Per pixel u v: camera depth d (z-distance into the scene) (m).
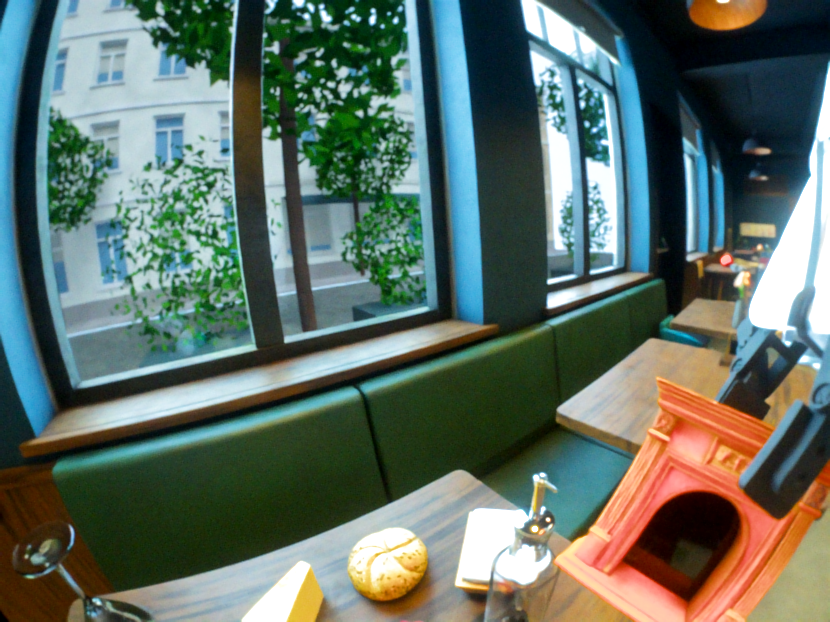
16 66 0.269
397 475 0.736
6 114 0.285
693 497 0.117
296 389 0.675
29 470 0.345
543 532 0.193
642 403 0.678
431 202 1.014
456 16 0.800
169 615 0.235
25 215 0.399
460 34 0.810
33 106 0.350
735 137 4.247
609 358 1.315
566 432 1.069
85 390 0.531
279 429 0.596
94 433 0.431
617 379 0.818
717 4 0.698
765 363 0.121
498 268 1.011
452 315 1.128
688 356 0.881
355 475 0.679
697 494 0.117
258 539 0.549
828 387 0.060
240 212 0.709
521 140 0.998
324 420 0.648
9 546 0.276
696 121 2.844
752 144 2.174
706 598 0.080
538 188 1.076
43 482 0.364
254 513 0.552
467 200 0.959
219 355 0.743
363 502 0.685
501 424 0.928
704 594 0.085
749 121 3.357
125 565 0.382
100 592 0.414
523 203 1.040
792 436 0.068
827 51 0.943
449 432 0.823
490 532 0.384
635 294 1.503
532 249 1.096
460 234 1.016
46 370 0.467
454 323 1.054
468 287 1.033
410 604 0.302
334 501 0.648
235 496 0.535
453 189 1.000
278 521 0.577
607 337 1.304
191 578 0.301
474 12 0.814
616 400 0.714
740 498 0.087
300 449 0.616
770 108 2.685
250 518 0.546
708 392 0.655
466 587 0.295
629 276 1.756
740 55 1.638
